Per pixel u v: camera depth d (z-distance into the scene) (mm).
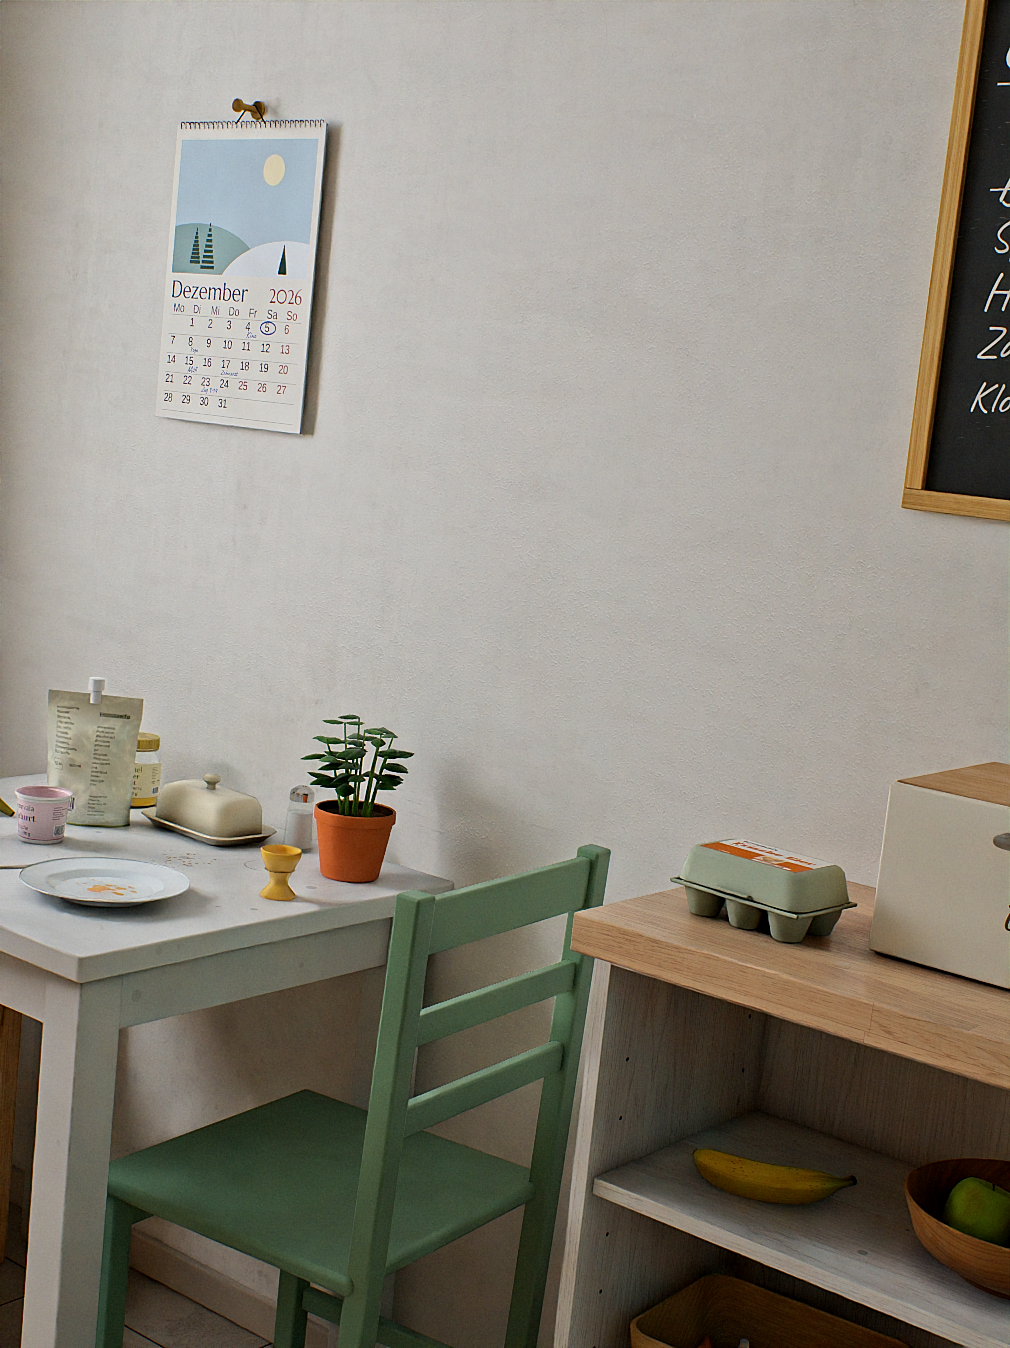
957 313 2037
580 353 2358
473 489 2474
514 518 2434
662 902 1968
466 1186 2259
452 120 2469
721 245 2226
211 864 2473
